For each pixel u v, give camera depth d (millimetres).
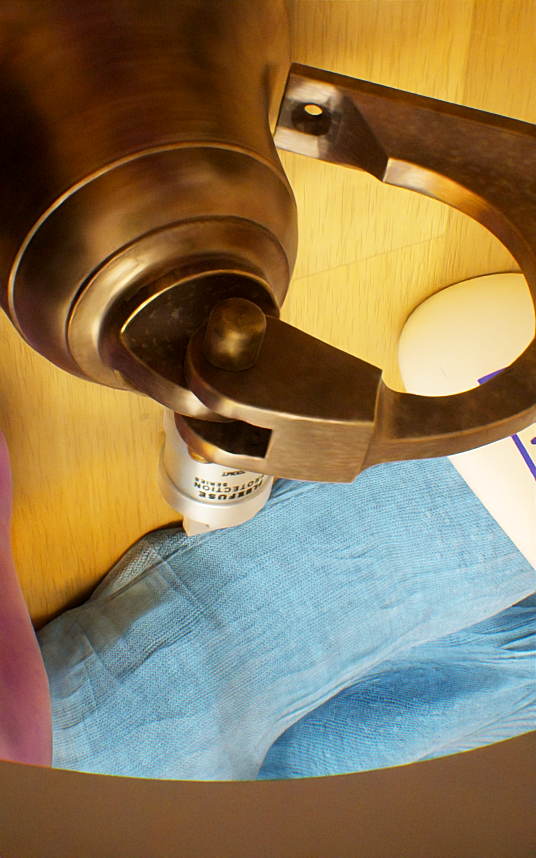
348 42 346
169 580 439
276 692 438
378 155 311
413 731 513
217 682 428
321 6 336
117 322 259
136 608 436
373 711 519
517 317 409
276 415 249
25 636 328
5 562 342
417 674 525
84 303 261
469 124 312
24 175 264
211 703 427
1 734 303
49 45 270
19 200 264
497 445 385
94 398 397
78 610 447
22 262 264
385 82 359
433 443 259
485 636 508
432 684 520
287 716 444
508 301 413
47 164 262
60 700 420
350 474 259
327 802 70
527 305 413
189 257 259
